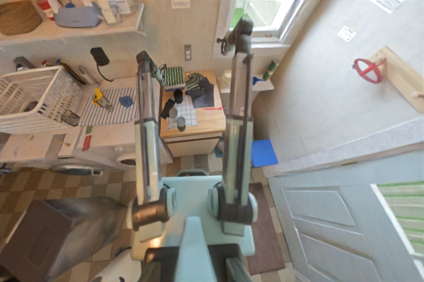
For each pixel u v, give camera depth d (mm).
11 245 628
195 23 856
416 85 442
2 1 614
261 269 1153
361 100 635
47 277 591
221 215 376
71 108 929
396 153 515
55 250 631
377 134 569
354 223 689
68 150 815
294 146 1109
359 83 639
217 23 855
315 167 920
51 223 688
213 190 425
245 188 382
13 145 823
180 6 763
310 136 950
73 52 913
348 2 657
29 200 1406
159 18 805
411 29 449
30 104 887
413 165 464
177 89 997
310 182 966
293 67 1071
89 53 938
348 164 702
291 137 1138
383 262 554
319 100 866
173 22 835
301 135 1031
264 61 1202
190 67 1169
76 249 759
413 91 451
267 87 1260
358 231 669
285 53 1146
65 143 802
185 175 1342
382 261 558
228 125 420
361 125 641
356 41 638
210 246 460
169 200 397
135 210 373
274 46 1026
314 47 875
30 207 721
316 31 852
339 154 744
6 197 1408
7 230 1255
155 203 383
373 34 569
